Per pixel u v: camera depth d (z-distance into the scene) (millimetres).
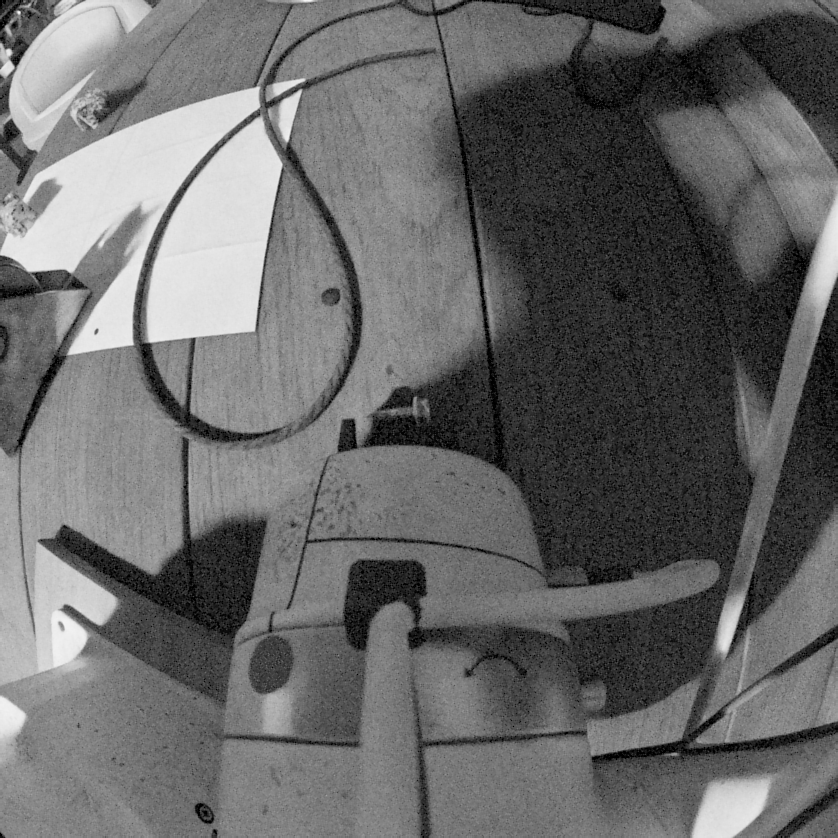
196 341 166
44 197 186
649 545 153
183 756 89
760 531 62
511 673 58
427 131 189
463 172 184
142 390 162
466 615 56
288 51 205
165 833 52
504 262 174
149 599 144
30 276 127
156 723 95
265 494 155
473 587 81
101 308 168
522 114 193
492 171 184
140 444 157
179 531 151
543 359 166
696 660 143
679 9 183
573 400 163
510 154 186
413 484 99
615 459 159
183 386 162
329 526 92
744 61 153
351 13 214
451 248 175
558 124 192
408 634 57
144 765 72
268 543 99
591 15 222
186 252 173
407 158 184
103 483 154
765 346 171
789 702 133
